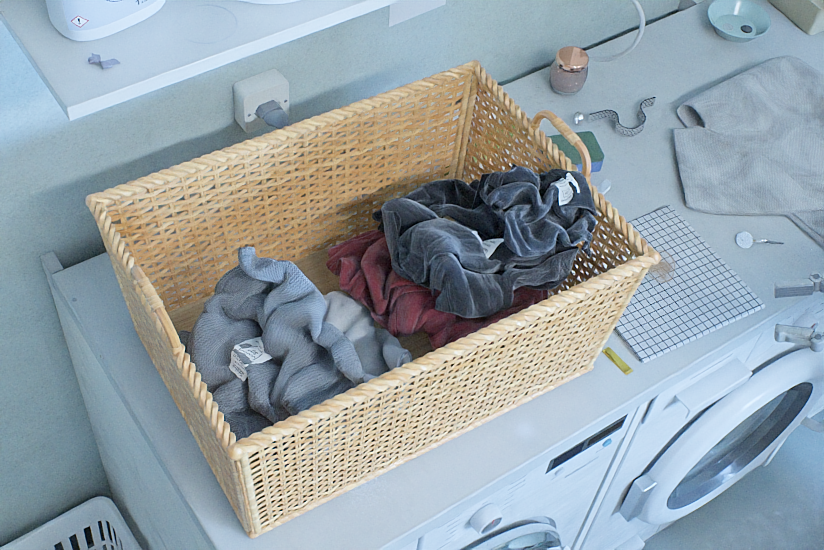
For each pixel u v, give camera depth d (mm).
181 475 1363
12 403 1772
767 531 2356
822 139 1799
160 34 1158
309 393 1215
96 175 1522
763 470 2451
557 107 1835
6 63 1308
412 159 1568
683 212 1701
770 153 1770
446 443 1416
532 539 1638
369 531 1332
